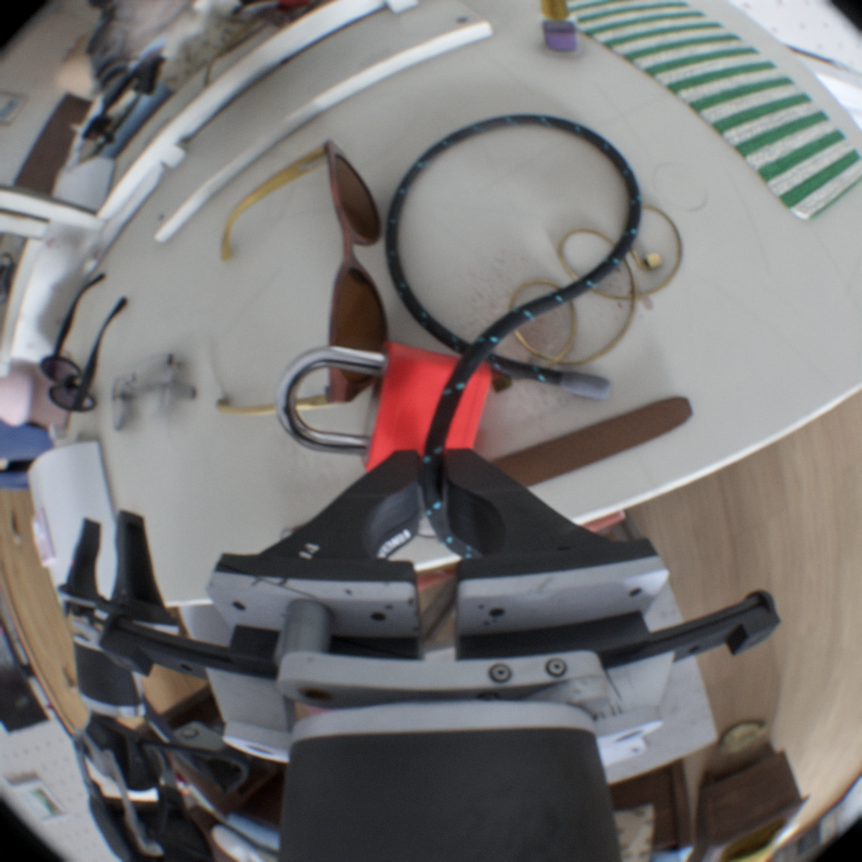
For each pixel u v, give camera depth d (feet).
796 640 2.109
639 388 0.544
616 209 0.542
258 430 0.765
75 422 1.158
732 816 1.221
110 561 0.924
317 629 0.194
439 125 0.634
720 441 0.501
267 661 0.205
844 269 0.382
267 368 0.756
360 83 0.666
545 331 0.587
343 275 0.520
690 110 0.468
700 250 0.499
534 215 0.586
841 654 1.788
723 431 0.499
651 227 0.524
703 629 0.222
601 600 0.221
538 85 0.566
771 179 0.417
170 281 0.888
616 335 0.553
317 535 0.305
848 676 1.641
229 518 0.802
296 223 0.737
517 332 0.596
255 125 0.736
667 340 0.527
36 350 1.303
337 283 0.508
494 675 0.165
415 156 0.651
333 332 0.505
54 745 1.324
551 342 0.585
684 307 0.515
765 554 2.339
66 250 0.942
